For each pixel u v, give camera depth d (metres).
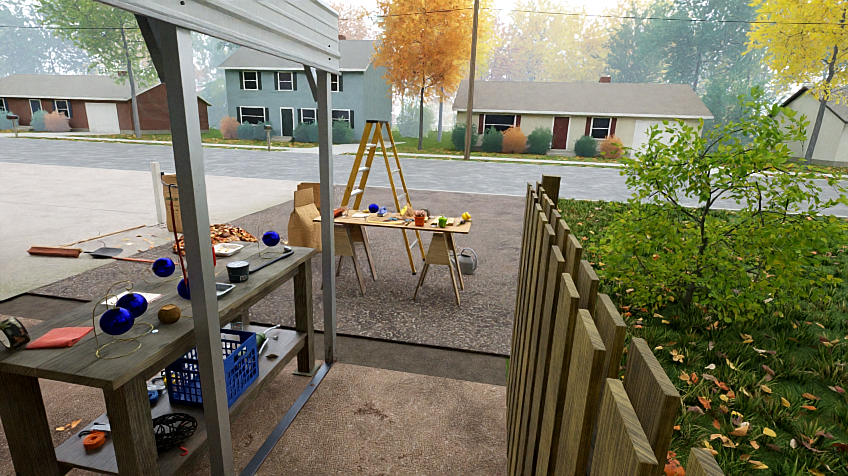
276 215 7.442
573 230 7.165
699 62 34.488
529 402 1.333
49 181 10.077
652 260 3.866
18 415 1.514
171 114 1.410
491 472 2.092
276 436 2.264
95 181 10.314
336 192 10.014
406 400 2.610
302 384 2.731
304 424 2.374
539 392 1.118
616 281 4.742
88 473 2.003
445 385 2.774
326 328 2.901
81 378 1.339
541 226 1.412
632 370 0.592
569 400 0.728
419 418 2.456
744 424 2.433
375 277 4.580
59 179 10.418
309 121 30.689
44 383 2.648
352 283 4.467
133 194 8.853
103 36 25.995
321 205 2.676
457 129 26.871
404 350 3.240
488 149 26.742
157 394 2.051
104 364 1.399
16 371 1.388
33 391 1.557
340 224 3.963
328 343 2.928
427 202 9.167
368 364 3.037
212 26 1.481
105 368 1.377
